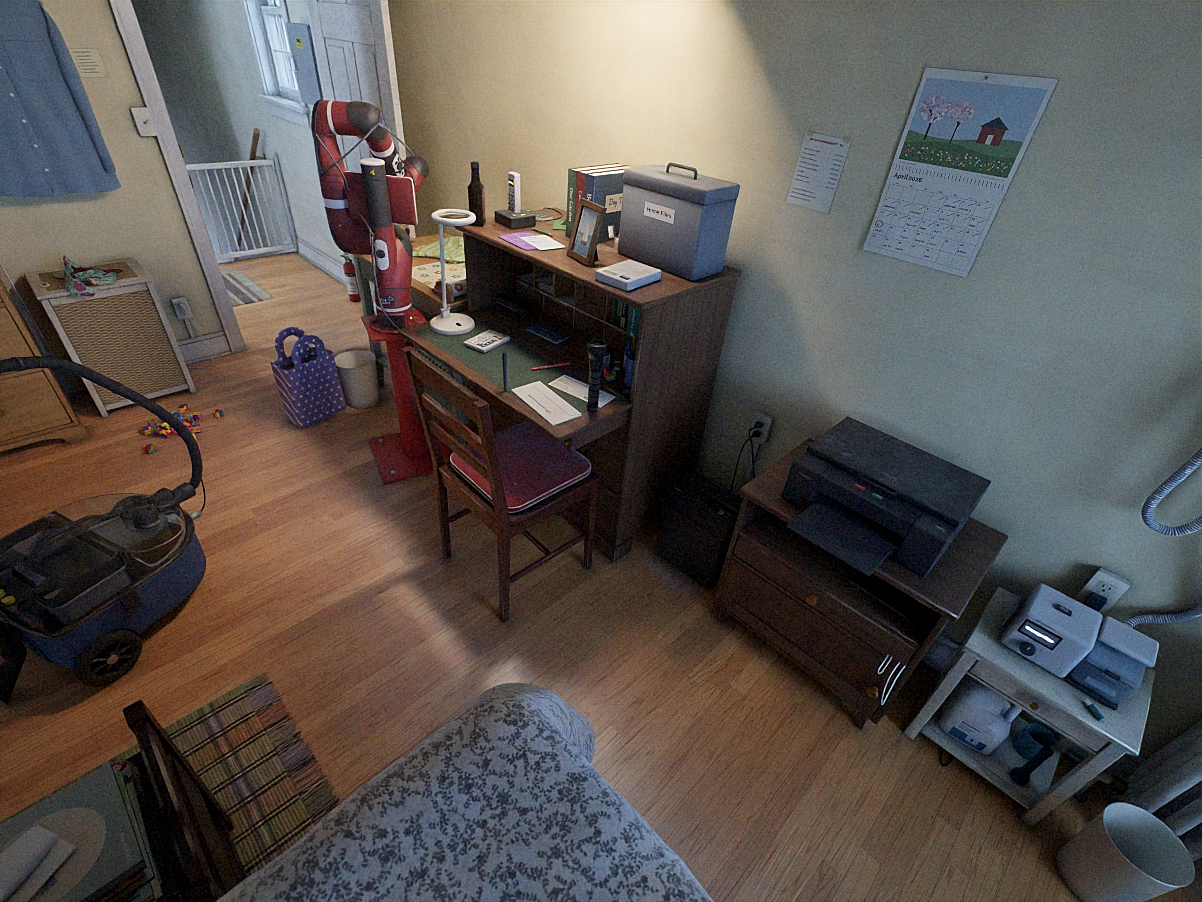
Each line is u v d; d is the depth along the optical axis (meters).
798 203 1.718
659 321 1.719
